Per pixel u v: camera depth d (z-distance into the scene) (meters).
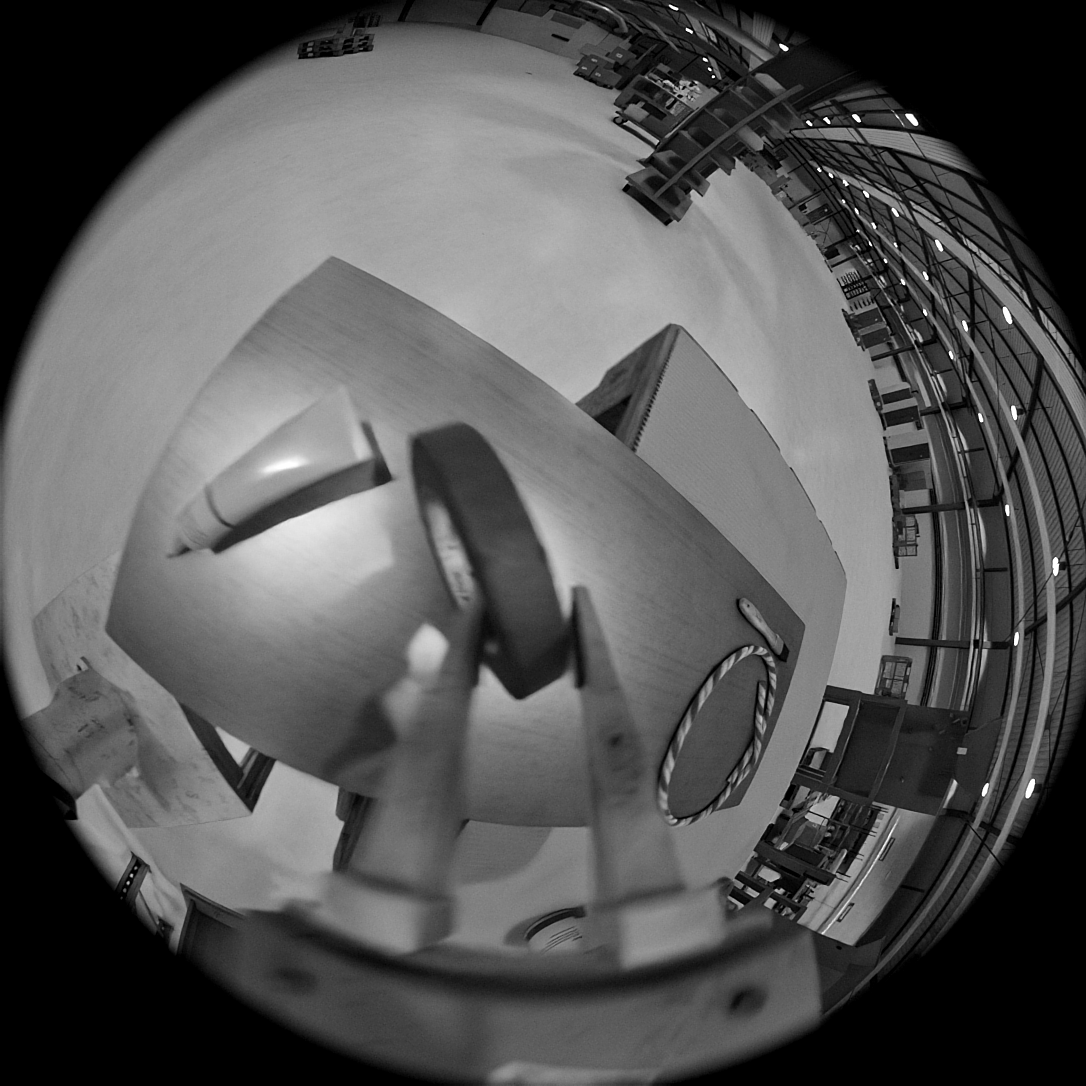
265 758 0.314
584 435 0.241
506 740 0.198
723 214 2.799
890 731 1.338
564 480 0.231
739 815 0.364
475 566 0.088
